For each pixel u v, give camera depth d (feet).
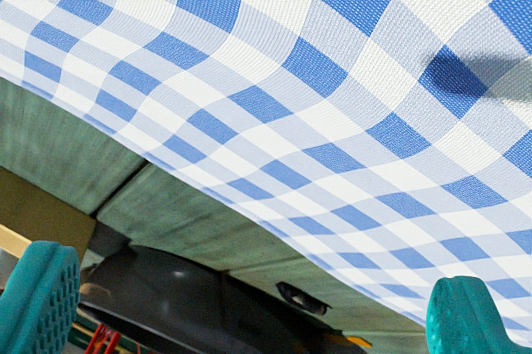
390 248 1.278
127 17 0.901
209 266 2.123
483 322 0.407
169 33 0.894
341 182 1.098
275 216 1.391
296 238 1.465
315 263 1.577
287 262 1.714
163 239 2.057
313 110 0.921
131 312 2.019
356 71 0.790
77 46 1.053
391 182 1.019
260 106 0.977
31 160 1.890
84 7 0.925
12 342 0.344
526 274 1.111
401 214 1.111
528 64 0.641
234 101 0.998
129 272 2.135
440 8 0.627
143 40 0.943
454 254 1.169
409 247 1.231
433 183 0.962
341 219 1.249
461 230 1.065
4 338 0.343
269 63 0.858
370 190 1.078
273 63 0.854
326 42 0.762
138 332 2.870
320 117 0.930
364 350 2.307
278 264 1.765
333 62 0.793
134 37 0.946
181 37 0.891
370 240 1.285
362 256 1.389
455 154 0.862
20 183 2.155
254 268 1.921
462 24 0.633
